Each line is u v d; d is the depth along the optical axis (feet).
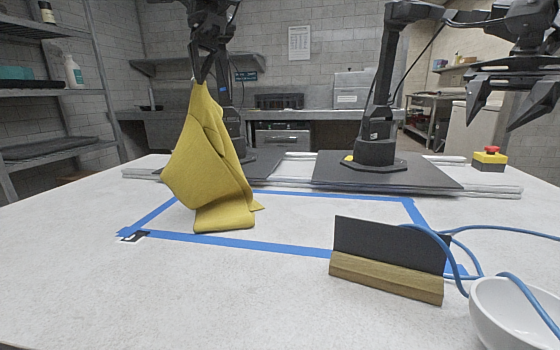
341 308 1.077
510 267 1.294
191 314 1.066
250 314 1.059
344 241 1.242
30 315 1.081
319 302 1.110
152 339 0.962
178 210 2.015
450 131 11.659
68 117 6.756
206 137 1.705
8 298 1.175
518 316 0.935
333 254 1.262
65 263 1.411
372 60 7.862
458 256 1.387
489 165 2.695
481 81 1.349
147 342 0.951
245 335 0.968
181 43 8.938
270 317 1.043
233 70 8.861
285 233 1.653
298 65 8.361
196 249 1.508
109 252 1.500
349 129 8.680
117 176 2.893
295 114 6.637
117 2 8.088
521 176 2.572
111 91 8.020
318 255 1.424
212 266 1.357
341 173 2.430
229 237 1.623
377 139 2.572
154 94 9.717
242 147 2.903
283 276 1.271
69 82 5.625
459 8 15.577
